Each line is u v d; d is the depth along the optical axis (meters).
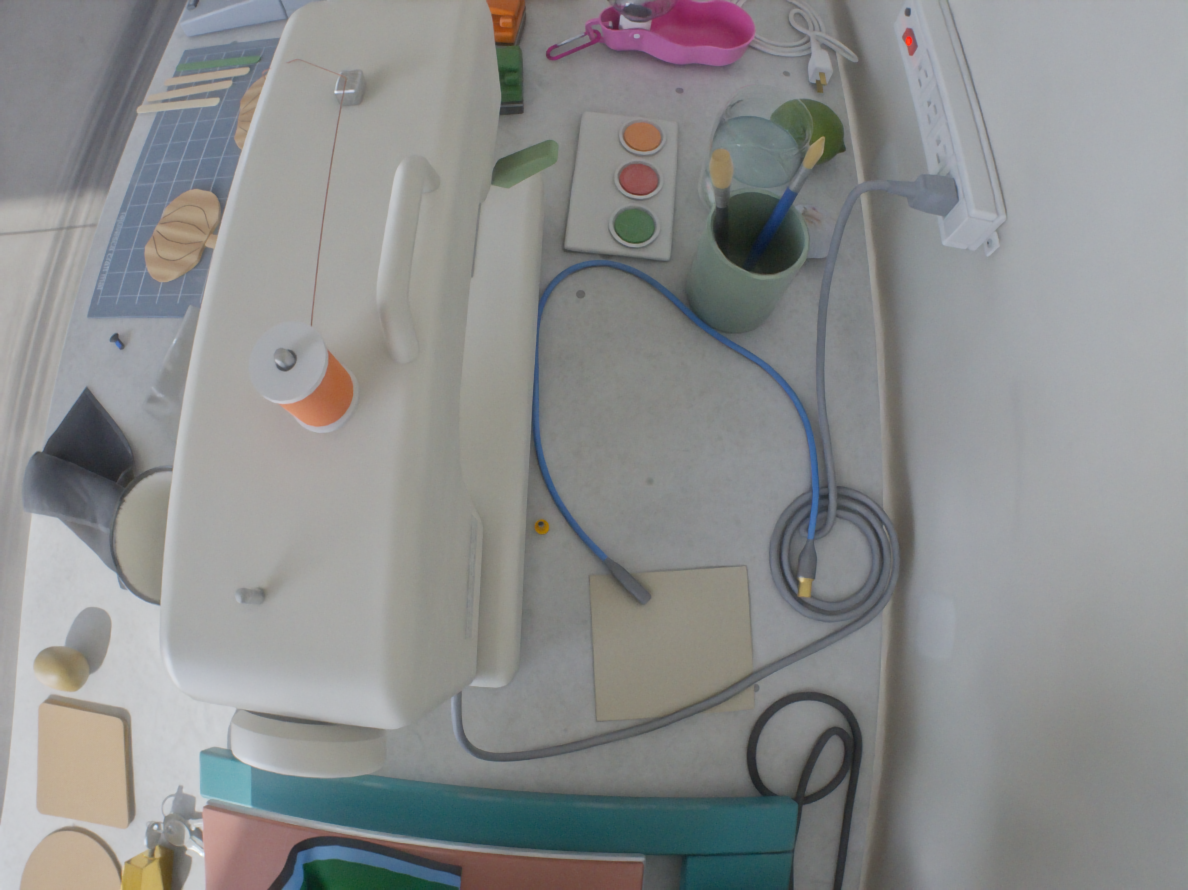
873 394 0.580
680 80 0.647
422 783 0.490
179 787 0.502
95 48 1.567
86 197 1.453
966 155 0.424
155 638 0.529
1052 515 0.366
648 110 0.638
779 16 0.673
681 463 0.566
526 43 0.656
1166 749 0.249
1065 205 0.347
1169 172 0.263
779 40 0.664
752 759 0.511
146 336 0.586
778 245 0.547
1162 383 0.273
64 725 0.501
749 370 0.583
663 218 0.603
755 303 0.527
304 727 0.270
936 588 0.511
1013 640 0.393
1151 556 0.275
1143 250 0.283
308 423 0.268
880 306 0.653
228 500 0.269
